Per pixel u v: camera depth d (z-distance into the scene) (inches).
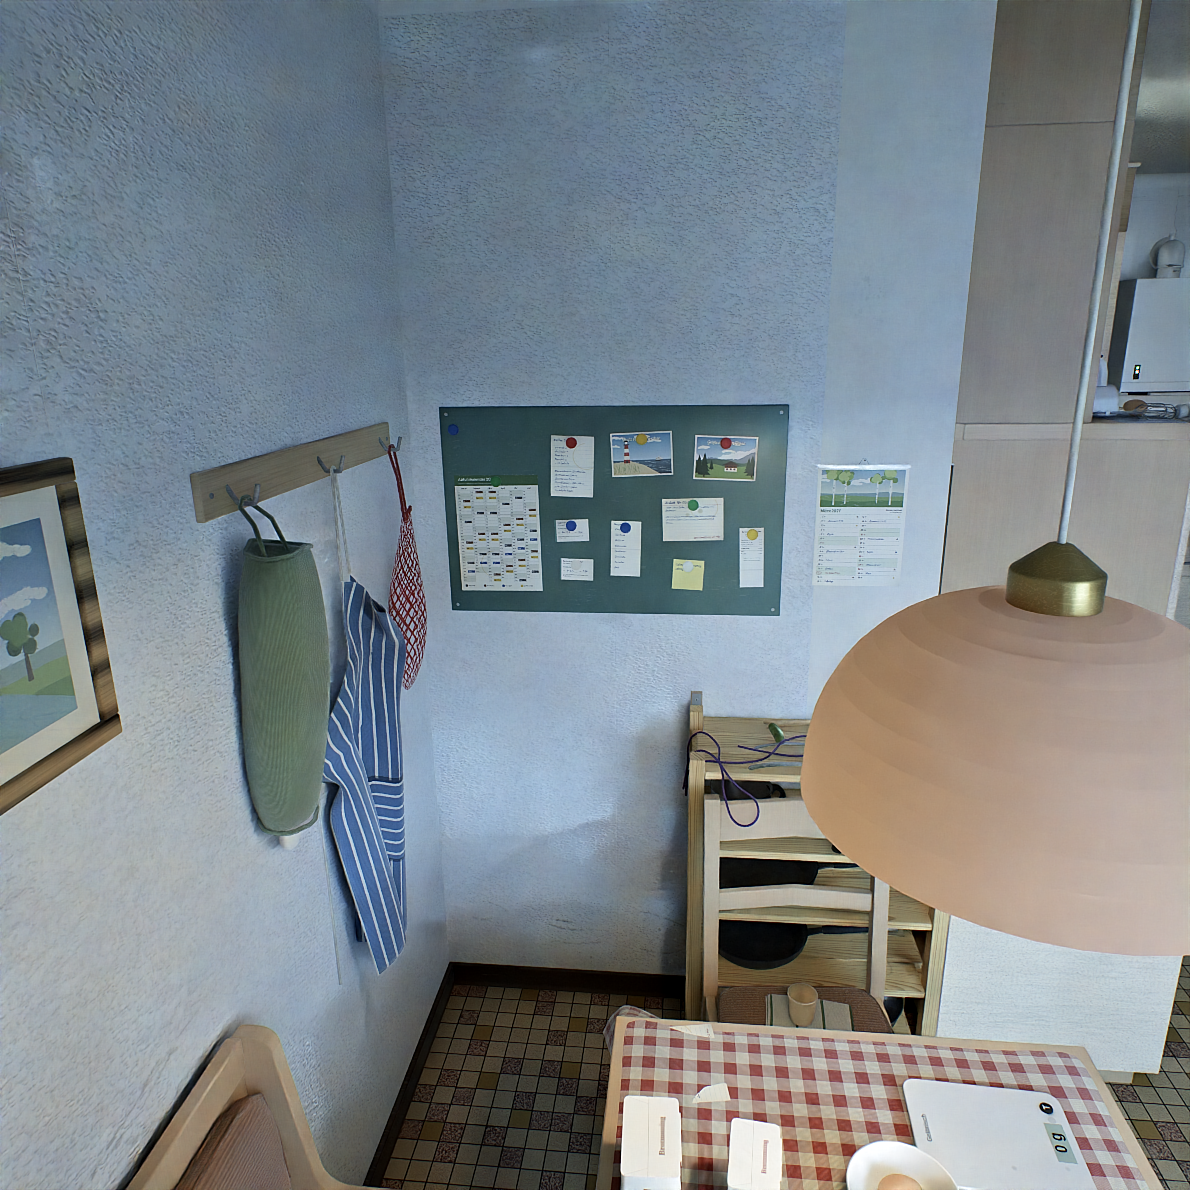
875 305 75.67
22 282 34.82
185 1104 45.22
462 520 84.63
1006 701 21.31
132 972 42.43
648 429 80.34
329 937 66.04
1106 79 73.87
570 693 89.05
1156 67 97.82
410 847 85.28
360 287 70.31
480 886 96.80
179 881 46.28
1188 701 20.71
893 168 72.53
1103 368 85.67
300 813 53.13
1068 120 75.00
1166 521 83.54
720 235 75.36
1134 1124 81.32
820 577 82.79
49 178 36.20
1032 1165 45.06
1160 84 104.55
